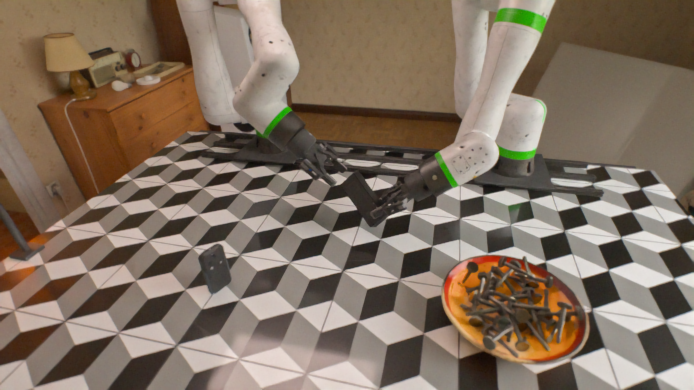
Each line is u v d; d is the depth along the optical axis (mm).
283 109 1011
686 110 2075
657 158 2154
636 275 961
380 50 3472
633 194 1259
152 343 831
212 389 742
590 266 991
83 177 2231
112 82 2277
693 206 1551
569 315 791
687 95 2079
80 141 2078
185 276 997
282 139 1012
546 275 905
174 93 2377
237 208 1248
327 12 3399
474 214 1189
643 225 1125
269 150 1495
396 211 1005
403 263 1017
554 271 980
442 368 766
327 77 3727
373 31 3397
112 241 1123
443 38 3295
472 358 783
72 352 818
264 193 1319
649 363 765
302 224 1169
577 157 2515
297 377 758
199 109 2641
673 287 926
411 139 3378
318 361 786
